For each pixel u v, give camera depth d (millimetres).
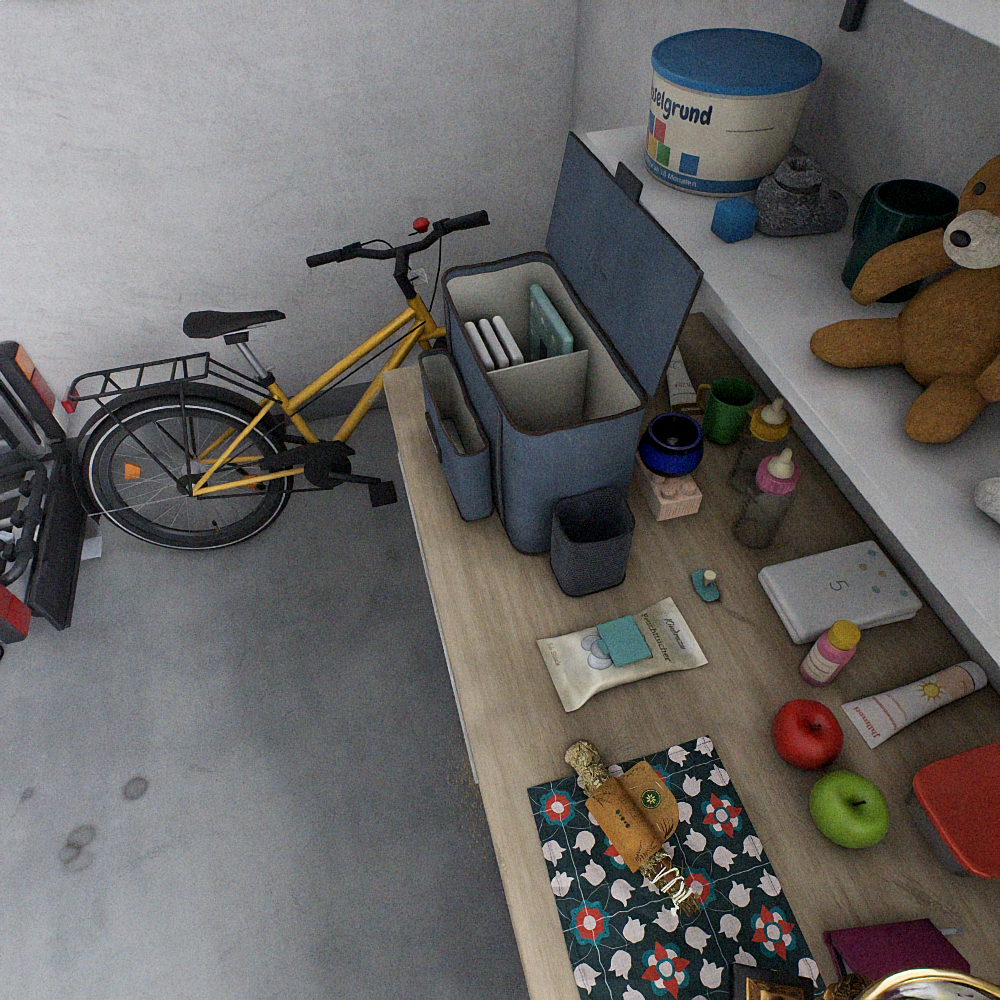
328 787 1541
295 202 1755
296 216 1782
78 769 1578
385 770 1562
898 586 879
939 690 790
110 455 1699
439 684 1692
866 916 676
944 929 658
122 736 1626
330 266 1909
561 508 880
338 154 1696
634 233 782
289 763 1577
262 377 1679
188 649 1768
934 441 565
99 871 1441
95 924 1380
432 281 2028
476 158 1792
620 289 828
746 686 831
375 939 1353
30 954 1349
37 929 1376
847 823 673
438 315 2122
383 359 2192
